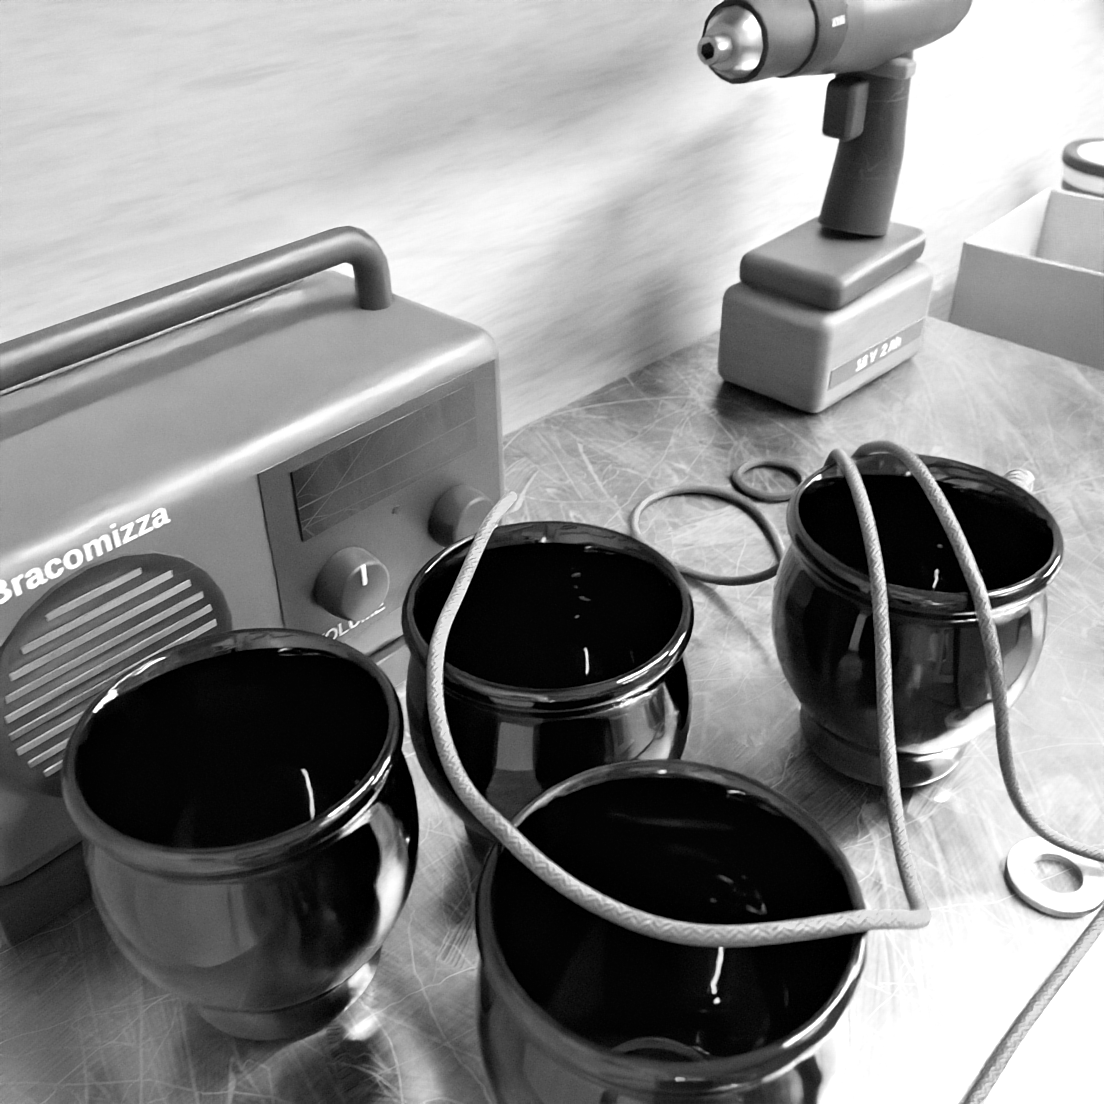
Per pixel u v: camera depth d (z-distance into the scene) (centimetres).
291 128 48.9
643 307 70.7
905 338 69.9
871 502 44.3
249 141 47.8
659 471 62.0
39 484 36.0
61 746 36.3
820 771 44.3
